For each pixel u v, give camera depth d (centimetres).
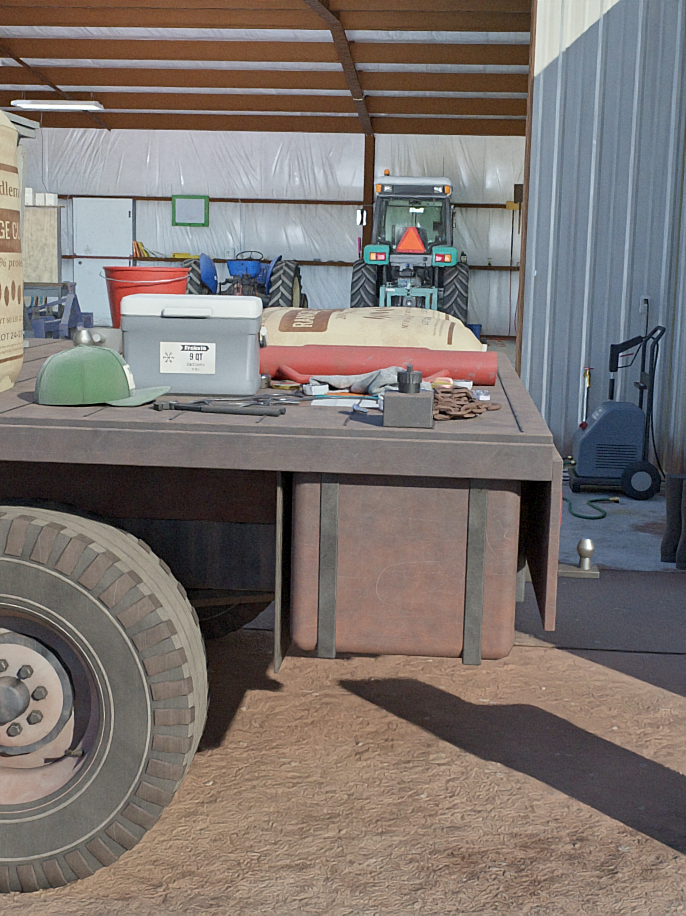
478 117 2042.9
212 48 1658.7
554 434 791.3
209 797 302.2
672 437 765.0
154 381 267.9
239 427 227.7
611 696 380.1
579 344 781.6
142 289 394.2
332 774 317.4
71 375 244.6
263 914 247.6
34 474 289.2
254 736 341.2
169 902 251.6
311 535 231.7
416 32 1559.1
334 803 300.6
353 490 229.8
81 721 258.7
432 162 2117.0
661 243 768.5
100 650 243.6
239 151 2139.1
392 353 306.2
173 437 226.4
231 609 414.6
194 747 254.5
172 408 244.8
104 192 2170.7
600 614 465.3
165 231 2169.2
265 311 386.9
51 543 240.4
